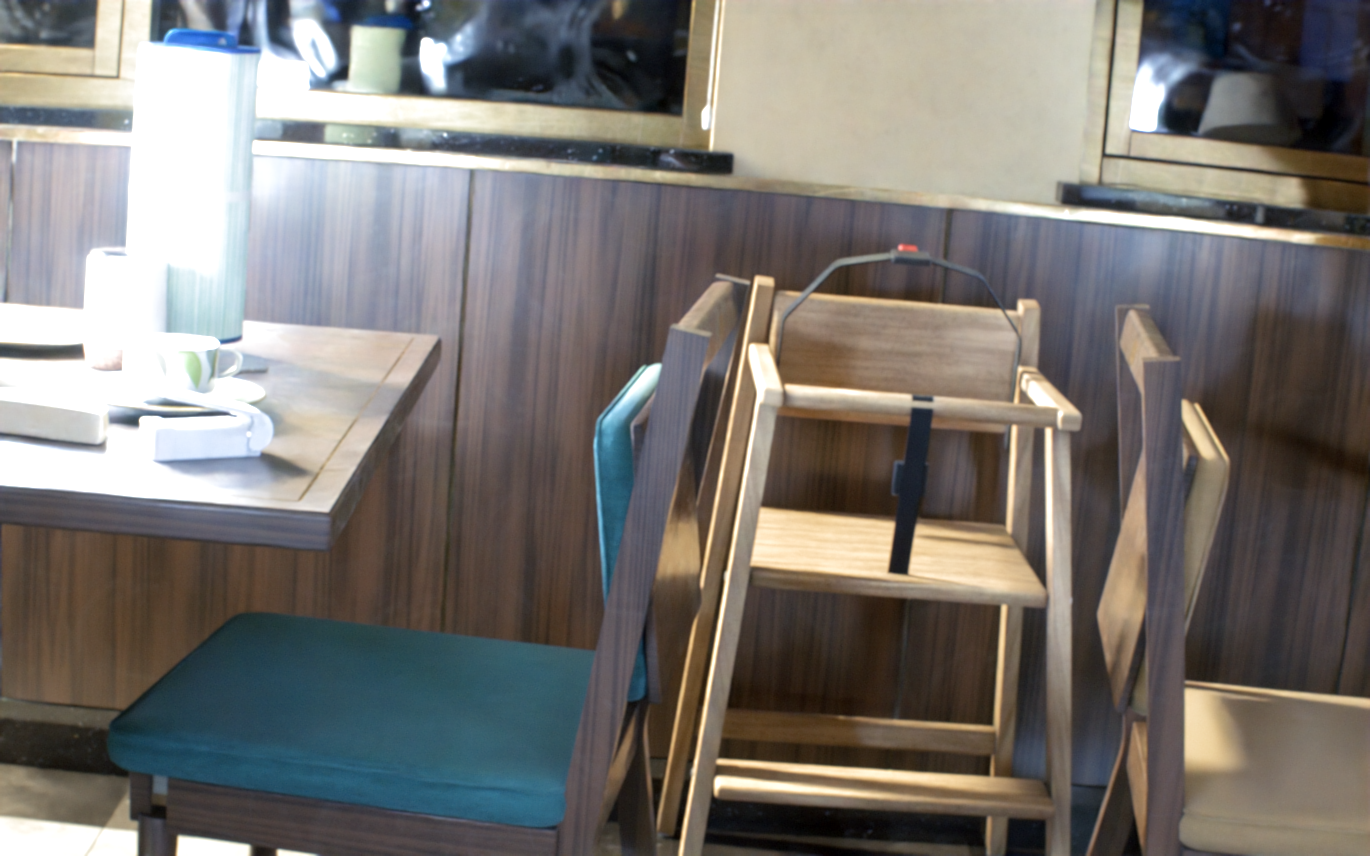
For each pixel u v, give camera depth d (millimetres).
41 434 1853
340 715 2068
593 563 3125
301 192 3019
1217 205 3010
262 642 2274
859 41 3005
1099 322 3070
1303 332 3077
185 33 2250
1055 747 2648
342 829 1986
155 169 2224
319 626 2350
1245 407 3097
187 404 2002
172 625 3134
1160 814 2039
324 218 3026
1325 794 2065
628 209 3031
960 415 2596
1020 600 2663
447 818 1973
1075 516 3123
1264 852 2018
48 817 2990
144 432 1821
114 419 1957
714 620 3144
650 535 1917
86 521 1686
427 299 3050
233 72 2219
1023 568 2772
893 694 3169
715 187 3041
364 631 2348
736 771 2650
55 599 3124
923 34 3004
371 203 3023
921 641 3155
